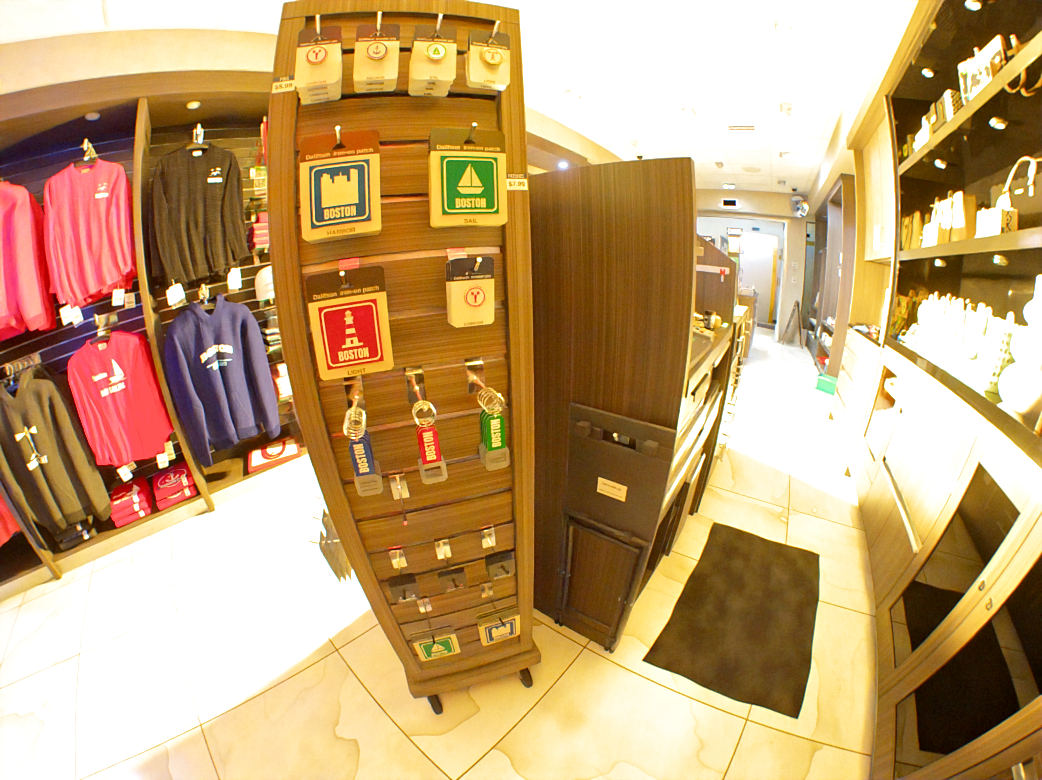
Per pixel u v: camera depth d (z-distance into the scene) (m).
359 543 0.502
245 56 0.955
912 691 0.280
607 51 1.624
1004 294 0.424
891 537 0.761
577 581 0.936
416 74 0.274
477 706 0.770
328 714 0.678
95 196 0.695
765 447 2.046
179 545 1.219
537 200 0.666
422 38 0.252
